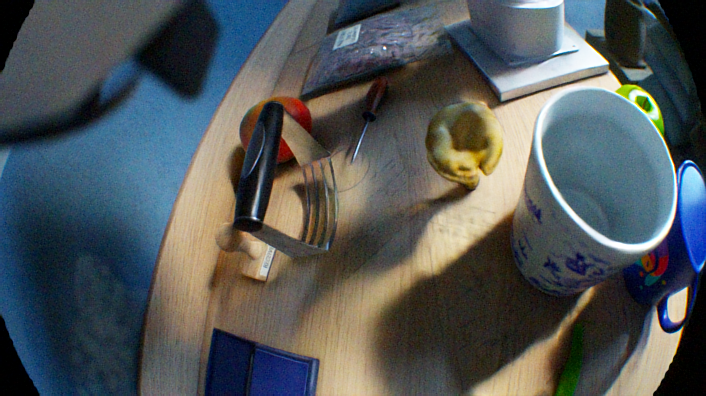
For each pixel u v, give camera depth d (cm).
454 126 17.5
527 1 19.2
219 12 40.4
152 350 21.3
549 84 22.8
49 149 14.3
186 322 27.0
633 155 9.2
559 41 21.3
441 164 16.7
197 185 32.9
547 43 21.6
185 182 31.3
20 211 9.9
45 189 13.8
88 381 12.4
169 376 21.9
